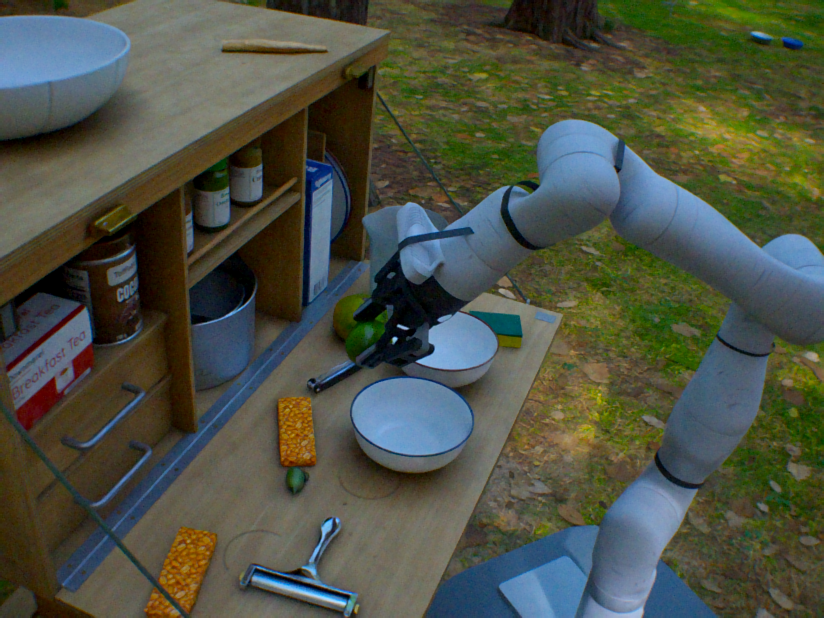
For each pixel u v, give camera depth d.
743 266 0.824
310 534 0.951
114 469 0.962
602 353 2.573
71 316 0.822
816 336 0.883
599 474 2.121
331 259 1.464
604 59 5.349
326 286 1.378
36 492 0.829
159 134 0.848
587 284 2.908
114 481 0.968
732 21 6.917
